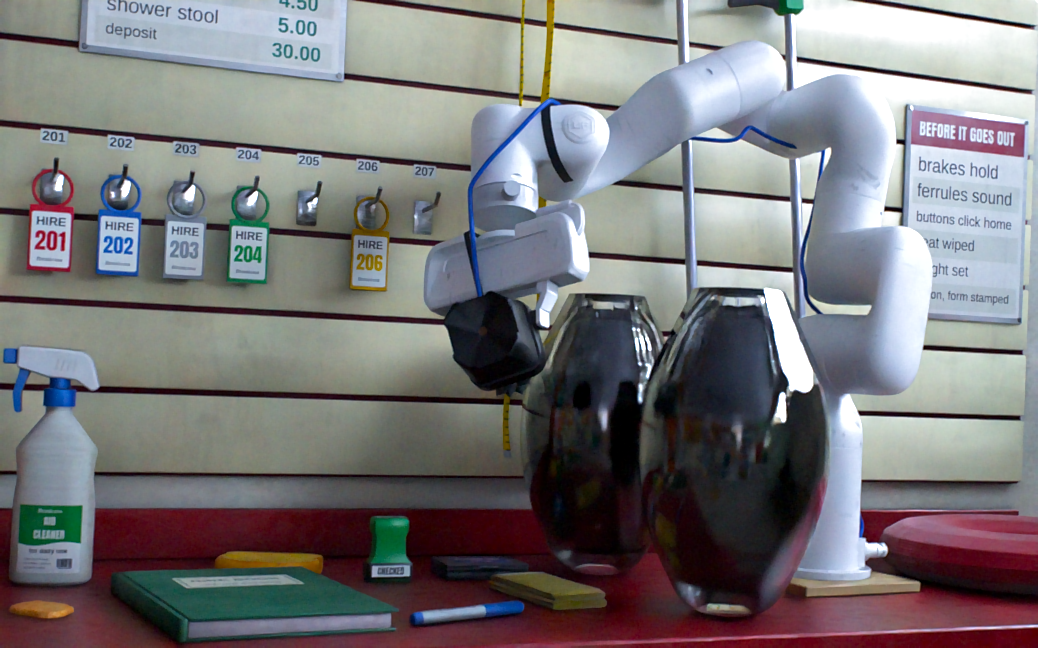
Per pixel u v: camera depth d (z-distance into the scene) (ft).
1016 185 7.151
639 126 5.596
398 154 5.945
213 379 5.652
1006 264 7.125
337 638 4.207
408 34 5.964
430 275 5.266
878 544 5.790
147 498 5.624
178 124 5.605
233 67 5.675
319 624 4.253
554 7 6.040
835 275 5.614
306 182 5.798
